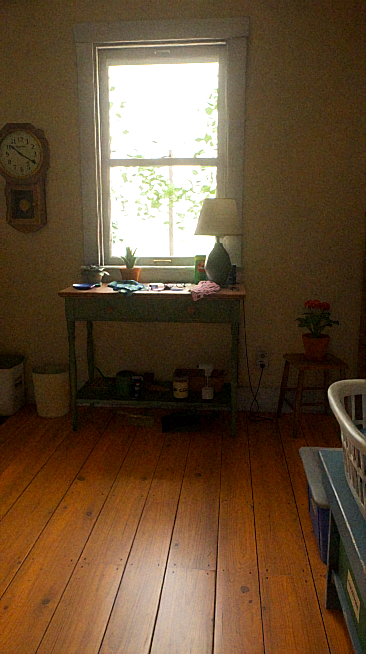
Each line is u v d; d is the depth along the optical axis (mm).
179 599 1648
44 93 3070
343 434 1394
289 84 2929
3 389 3170
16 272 3292
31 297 3314
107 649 1458
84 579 1741
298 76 2917
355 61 2875
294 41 2886
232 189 3048
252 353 3239
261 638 1496
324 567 1800
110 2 2942
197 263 3039
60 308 3308
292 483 2376
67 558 1849
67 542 1941
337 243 3064
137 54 3054
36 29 3009
